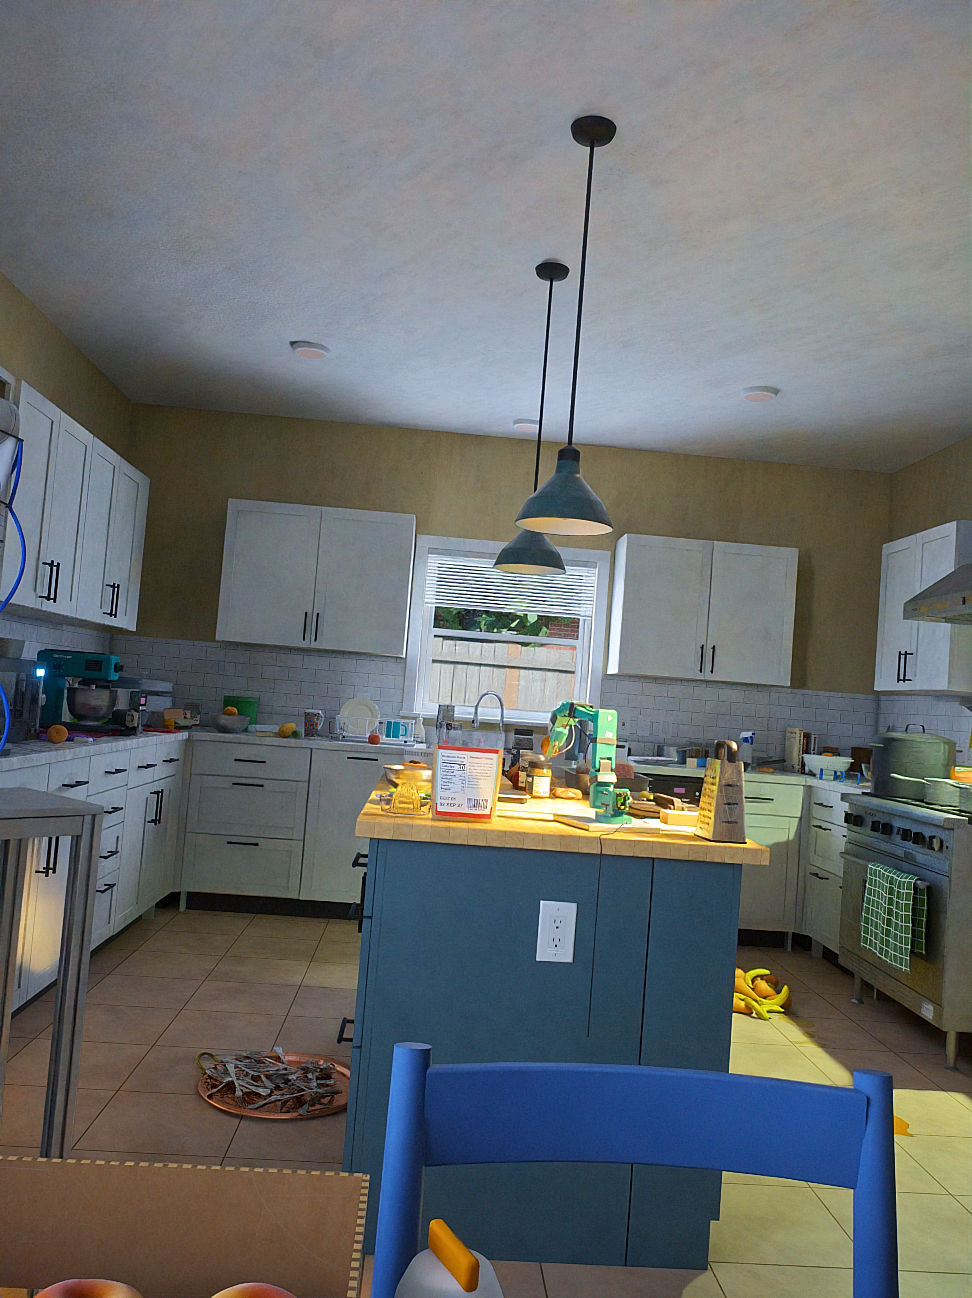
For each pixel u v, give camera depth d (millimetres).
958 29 2228
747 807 5307
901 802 4143
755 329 4020
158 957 4273
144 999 3707
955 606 4122
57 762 3362
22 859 2083
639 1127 700
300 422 5881
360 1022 2166
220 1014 3606
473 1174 2162
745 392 4740
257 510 5512
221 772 5151
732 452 5893
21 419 3549
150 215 3436
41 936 3367
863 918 4088
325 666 5821
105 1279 525
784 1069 3493
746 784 5312
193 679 5776
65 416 3952
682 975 2209
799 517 6035
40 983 3371
